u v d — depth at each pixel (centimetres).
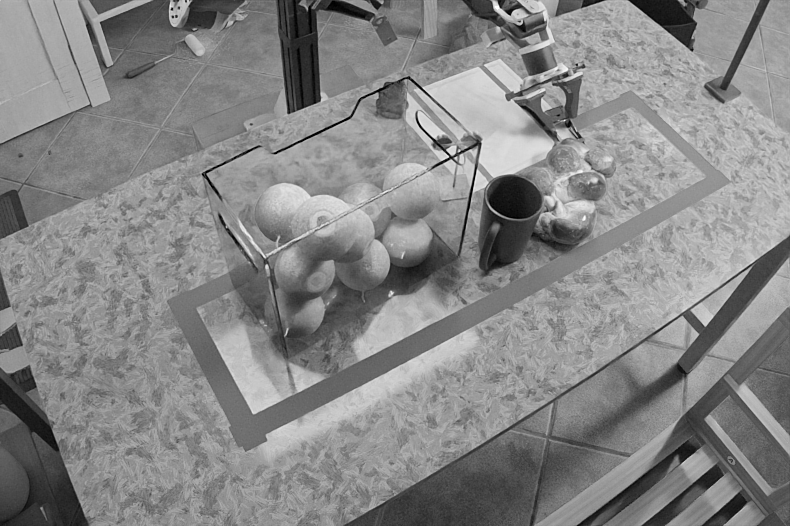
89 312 99.9
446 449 90.8
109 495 84.5
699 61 140.7
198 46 250.0
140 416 91.1
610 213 115.0
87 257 105.5
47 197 211.9
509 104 128.8
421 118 125.5
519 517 162.4
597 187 109.7
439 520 161.4
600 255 109.9
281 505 85.5
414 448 90.7
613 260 109.5
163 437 89.7
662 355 189.2
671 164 122.4
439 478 167.5
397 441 91.2
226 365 96.3
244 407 92.8
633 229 113.3
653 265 109.3
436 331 100.9
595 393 182.0
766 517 118.0
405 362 97.9
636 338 101.5
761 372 186.9
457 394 95.5
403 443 91.1
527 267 108.0
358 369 97.0
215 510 84.5
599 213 114.9
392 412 93.5
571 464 170.5
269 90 243.0
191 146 226.4
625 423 177.2
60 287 102.1
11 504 133.7
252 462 88.5
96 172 218.6
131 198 112.5
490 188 102.2
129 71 243.5
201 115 234.8
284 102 157.0
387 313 102.3
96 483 85.3
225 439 90.1
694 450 125.8
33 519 136.1
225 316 100.8
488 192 102.1
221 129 166.3
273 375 95.8
